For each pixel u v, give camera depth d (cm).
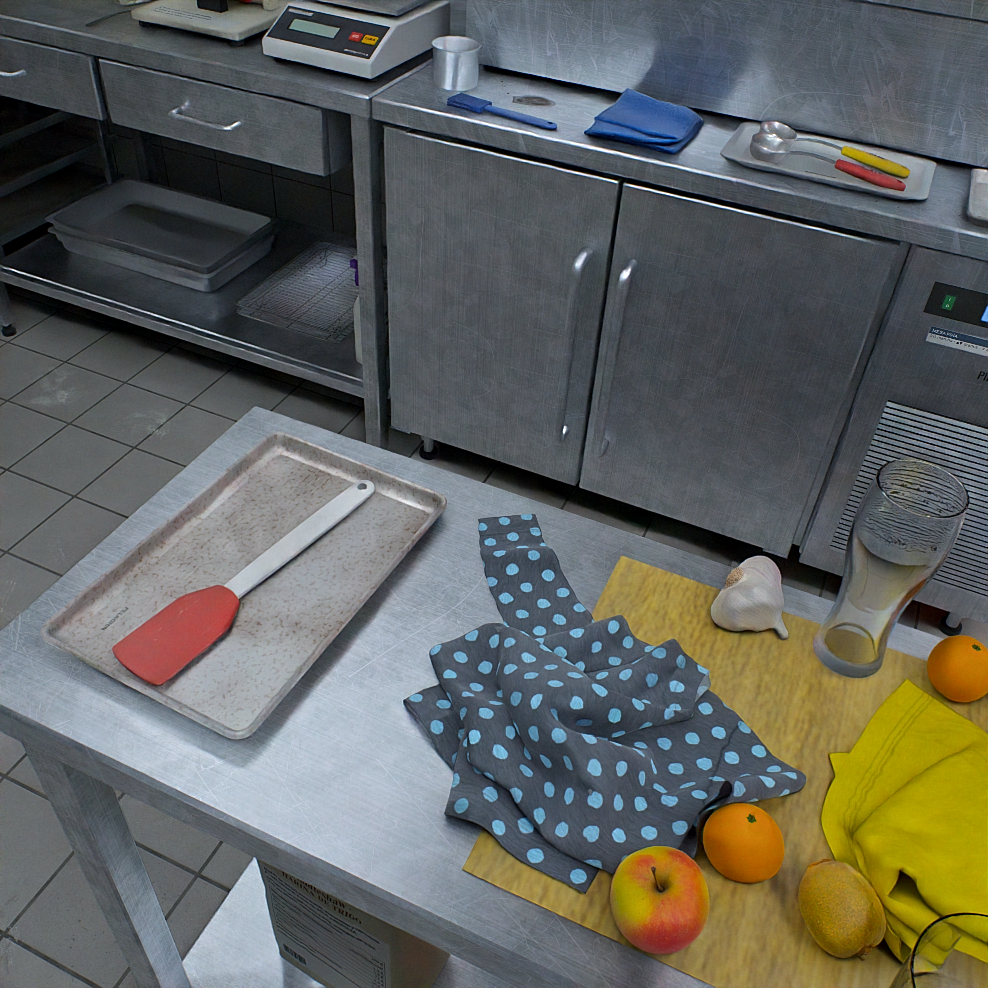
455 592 80.7
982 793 66.3
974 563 174.8
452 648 74.5
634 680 72.0
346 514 86.3
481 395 200.4
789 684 75.1
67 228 251.5
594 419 191.8
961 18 145.3
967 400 157.2
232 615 76.1
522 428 201.1
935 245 143.9
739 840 59.8
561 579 81.8
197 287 244.8
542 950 58.7
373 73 171.8
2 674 71.8
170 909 146.4
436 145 169.9
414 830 64.2
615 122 159.9
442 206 176.9
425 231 181.8
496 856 63.0
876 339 163.2
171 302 241.6
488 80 178.8
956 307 149.0
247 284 250.5
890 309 157.6
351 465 90.2
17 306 273.1
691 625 79.2
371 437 224.2
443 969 122.8
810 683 75.3
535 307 181.7
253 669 73.1
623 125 159.4
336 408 245.1
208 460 91.8
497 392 198.1
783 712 73.1
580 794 63.2
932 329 152.5
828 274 154.4
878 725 72.4
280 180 278.9
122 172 302.9
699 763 68.9
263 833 63.5
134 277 249.9
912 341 155.2
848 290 154.6
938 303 149.8
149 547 80.9
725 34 160.1
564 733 63.9
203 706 70.4
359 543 84.1
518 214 171.3
